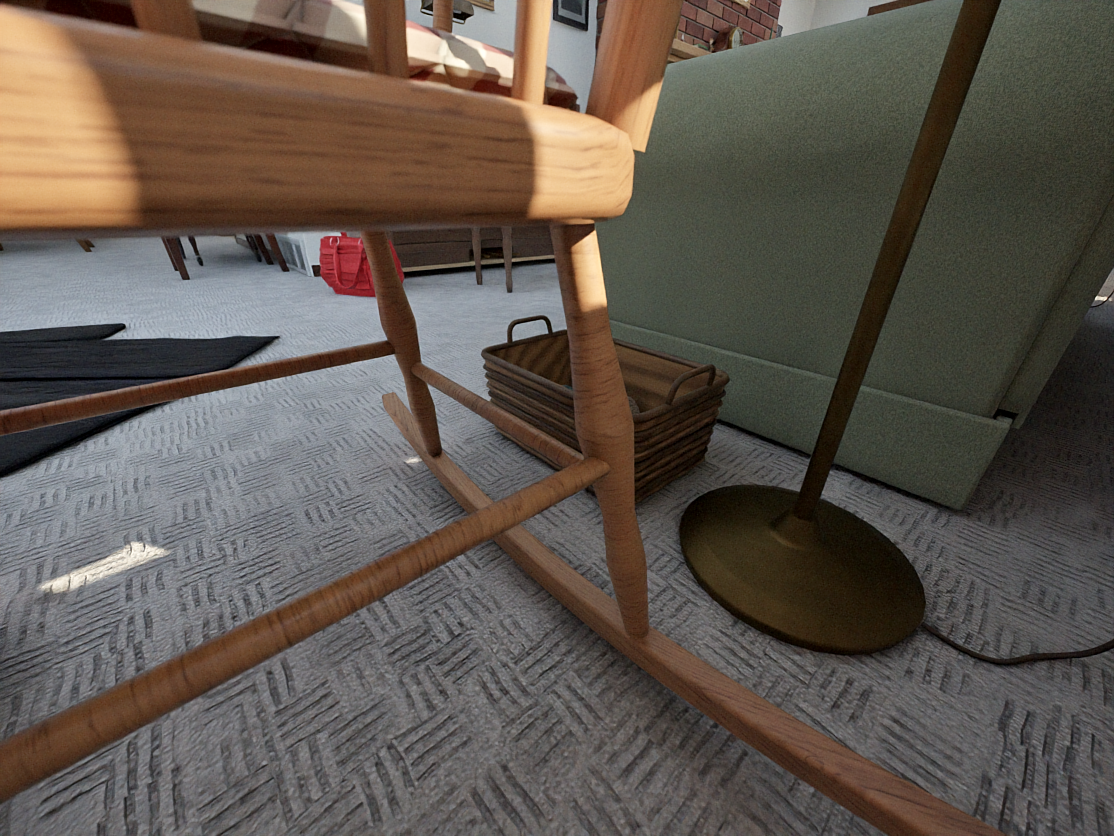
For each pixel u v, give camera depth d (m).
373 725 0.363
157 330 1.411
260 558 0.529
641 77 0.192
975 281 0.533
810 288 0.672
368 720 0.367
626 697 0.386
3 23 0.076
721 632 0.446
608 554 0.347
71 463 0.710
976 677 0.407
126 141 0.088
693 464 0.699
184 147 0.094
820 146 0.585
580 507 0.625
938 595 0.492
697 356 0.844
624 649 0.401
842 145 0.568
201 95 0.093
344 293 1.961
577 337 0.262
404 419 0.700
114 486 0.655
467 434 0.814
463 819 0.309
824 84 0.561
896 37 0.513
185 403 0.919
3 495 0.632
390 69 0.136
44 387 0.941
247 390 0.985
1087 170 0.439
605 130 0.172
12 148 0.079
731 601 0.462
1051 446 0.801
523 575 0.510
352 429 0.826
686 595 0.487
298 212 0.113
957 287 0.547
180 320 1.527
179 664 0.161
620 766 0.339
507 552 0.534
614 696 0.387
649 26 0.182
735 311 0.774
